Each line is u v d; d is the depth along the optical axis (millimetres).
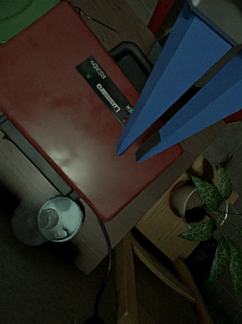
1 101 257
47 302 285
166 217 809
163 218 806
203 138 419
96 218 385
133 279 417
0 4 332
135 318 334
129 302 352
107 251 392
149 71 316
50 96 268
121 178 291
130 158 292
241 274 533
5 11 333
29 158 280
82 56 273
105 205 289
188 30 80
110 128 285
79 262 382
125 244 511
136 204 398
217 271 512
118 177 290
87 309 343
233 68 105
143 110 117
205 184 503
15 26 326
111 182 289
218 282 1387
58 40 267
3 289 247
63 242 375
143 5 1201
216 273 512
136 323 332
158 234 806
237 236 1398
